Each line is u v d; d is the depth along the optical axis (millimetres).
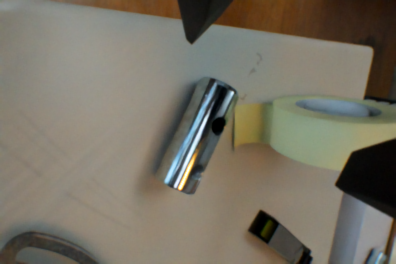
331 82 186
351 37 2136
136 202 111
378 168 60
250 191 158
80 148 92
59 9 79
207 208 138
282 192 180
